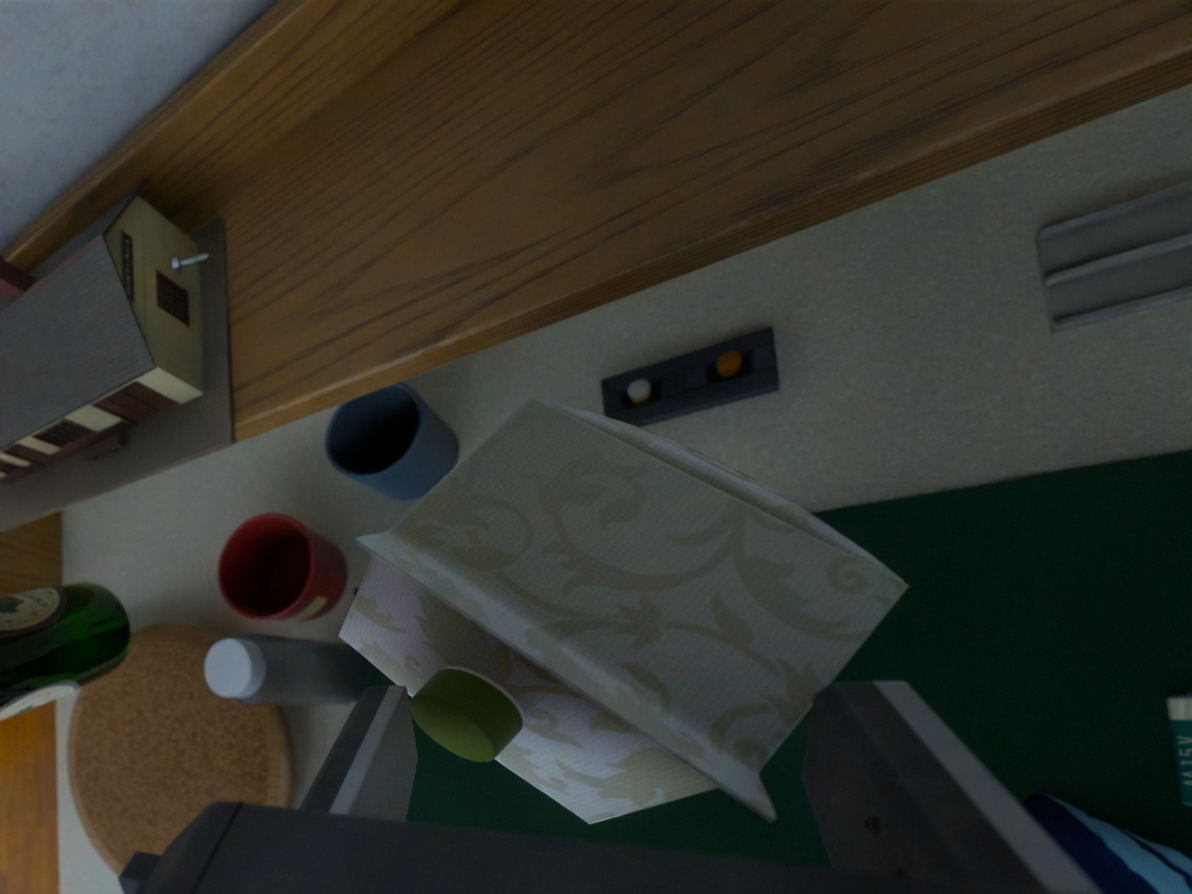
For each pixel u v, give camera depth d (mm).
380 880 74
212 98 301
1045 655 317
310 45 278
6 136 347
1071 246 316
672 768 110
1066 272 314
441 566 121
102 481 398
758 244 211
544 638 111
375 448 551
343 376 294
